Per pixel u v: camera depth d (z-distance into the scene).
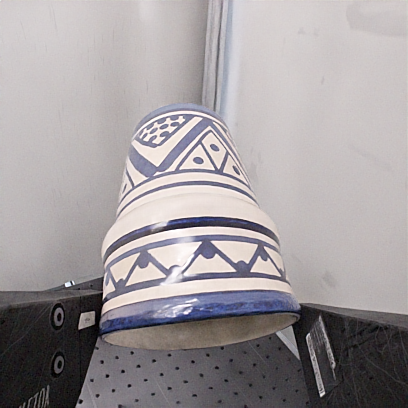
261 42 0.267
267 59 0.271
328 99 0.215
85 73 0.266
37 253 0.353
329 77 0.205
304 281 0.306
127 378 0.291
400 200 0.173
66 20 0.219
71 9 0.215
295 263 0.315
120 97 0.312
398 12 0.136
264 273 0.077
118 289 0.076
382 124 0.175
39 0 0.199
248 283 0.072
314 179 0.259
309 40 0.204
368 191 0.205
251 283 0.072
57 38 0.226
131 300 0.070
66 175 0.327
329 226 0.255
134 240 0.082
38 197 0.318
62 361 0.057
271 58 0.265
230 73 0.337
